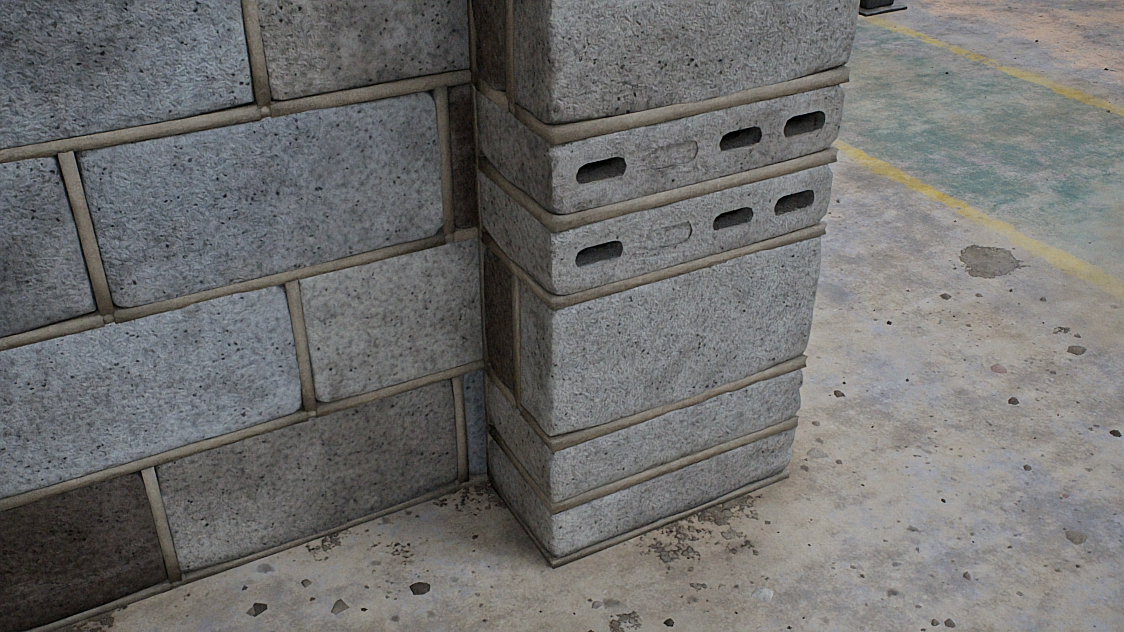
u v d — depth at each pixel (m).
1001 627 1.500
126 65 1.195
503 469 1.672
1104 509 1.703
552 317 1.366
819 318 2.182
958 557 1.613
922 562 1.604
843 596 1.547
